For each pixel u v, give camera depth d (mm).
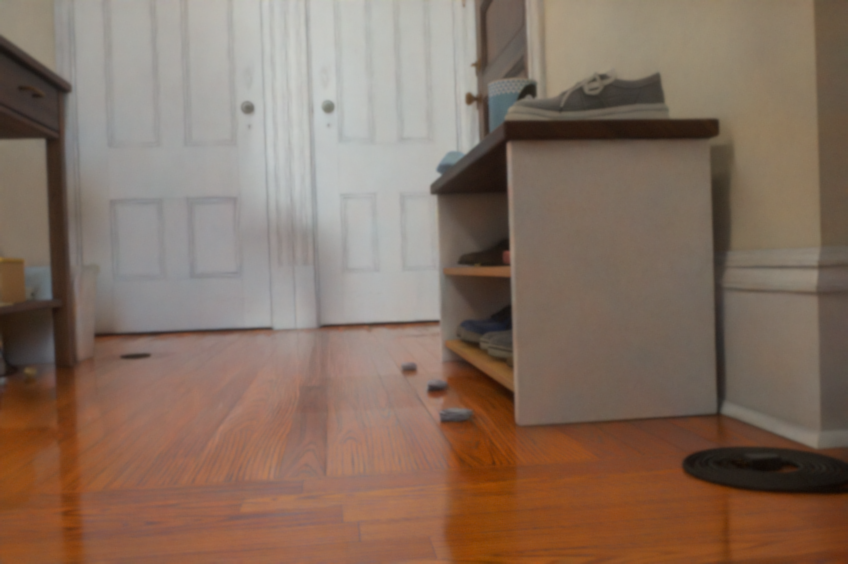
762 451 970
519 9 2628
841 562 623
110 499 874
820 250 1012
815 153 1023
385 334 2928
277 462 1022
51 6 3185
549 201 1196
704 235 1226
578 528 730
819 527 709
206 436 1199
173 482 938
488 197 2043
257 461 1030
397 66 3403
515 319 1195
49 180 2181
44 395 1670
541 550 677
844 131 1020
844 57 1018
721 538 689
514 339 1206
